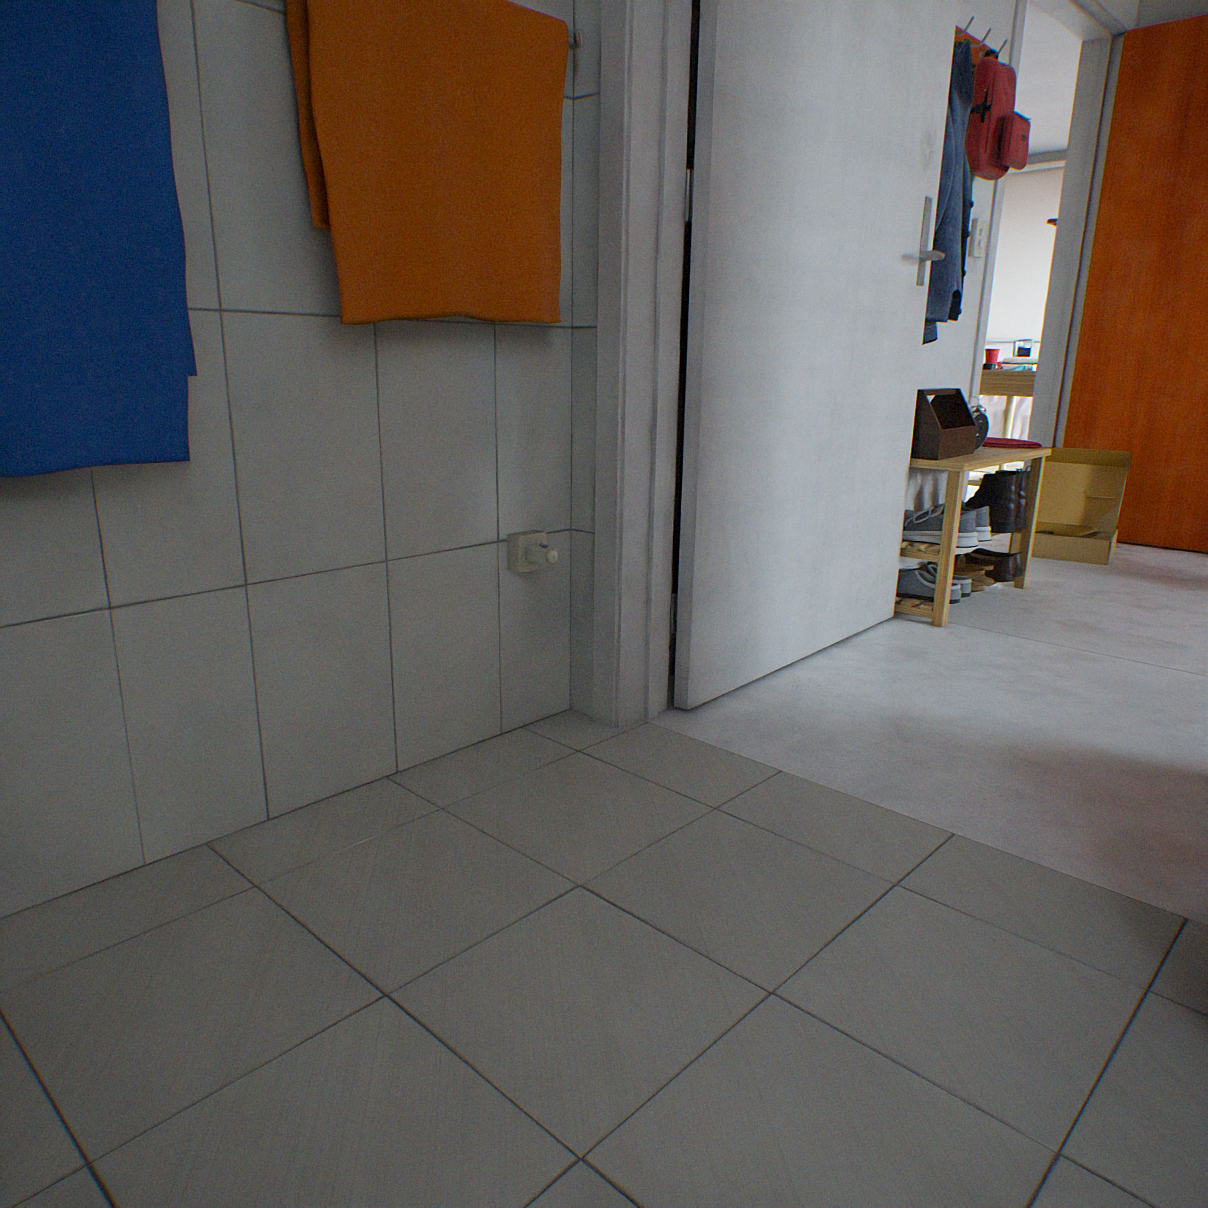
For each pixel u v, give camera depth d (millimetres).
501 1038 1028
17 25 993
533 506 1796
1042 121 6231
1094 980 1139
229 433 1327
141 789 1335
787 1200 834
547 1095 950
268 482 1386
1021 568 3048
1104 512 3792
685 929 1229
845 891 1323
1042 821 1534
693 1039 1031
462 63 1397
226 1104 932
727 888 1326
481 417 1658
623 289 1661
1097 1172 868
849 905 1289
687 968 1152
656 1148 887
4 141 1001
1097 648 2478
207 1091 949
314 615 1488
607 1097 948
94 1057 992
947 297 2530
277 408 1373
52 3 1007
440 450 1606
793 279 1967
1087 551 3542
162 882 1321
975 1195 842
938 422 2569
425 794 1597
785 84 1810
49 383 1073
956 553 3386
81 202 1071
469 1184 846
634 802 1580
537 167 1520
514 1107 934
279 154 1302
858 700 2071
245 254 1294
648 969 1148
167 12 1163
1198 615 2823
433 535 1631
